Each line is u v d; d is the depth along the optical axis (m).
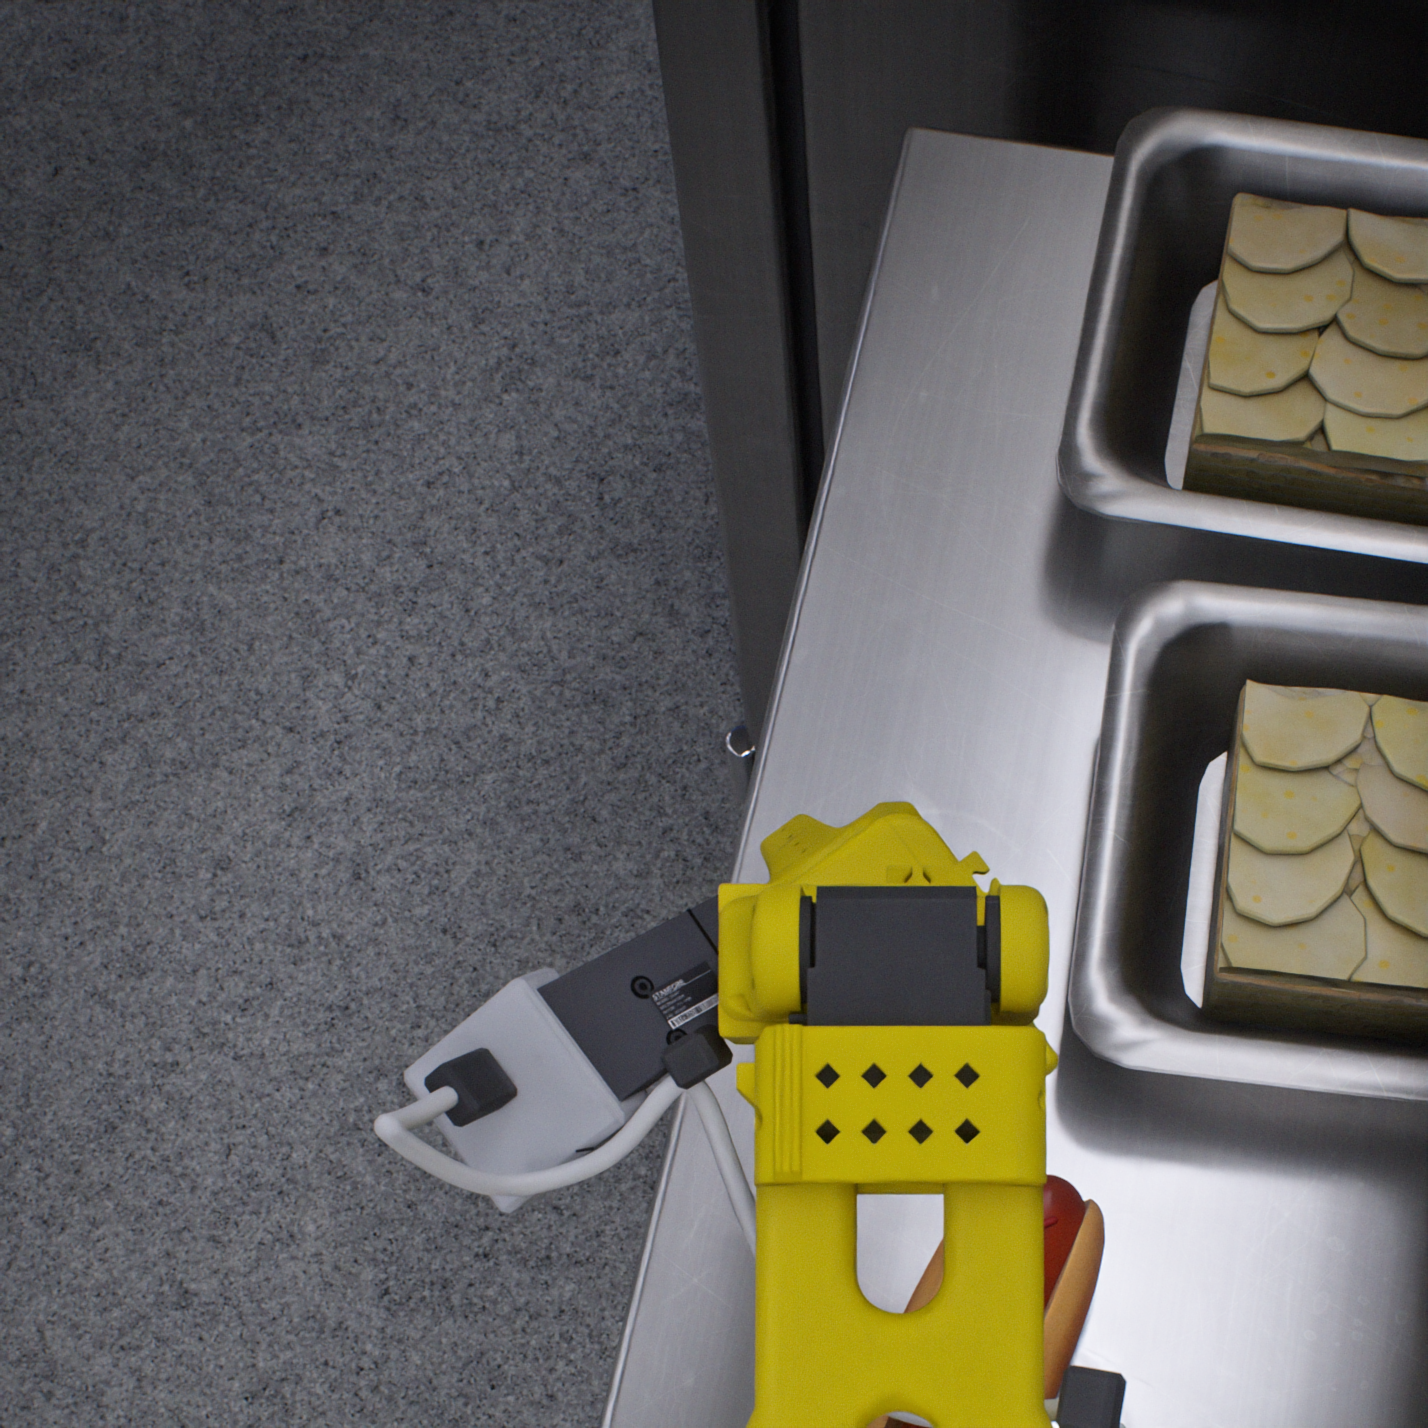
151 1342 1.673
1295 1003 0.747
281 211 1.997
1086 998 0.733
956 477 0.843
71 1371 1.666
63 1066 1.742
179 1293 1.685
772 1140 0.455
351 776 1.820
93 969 1.768
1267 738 0.758
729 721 1.834
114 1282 1.688
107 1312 1.680
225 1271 1.690
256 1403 1.658
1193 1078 0.767
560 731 1.832
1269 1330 0.739
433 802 1.812
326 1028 1.751
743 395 1.153
